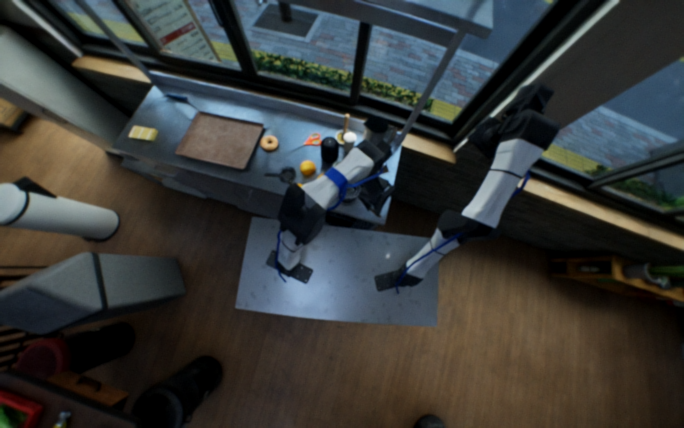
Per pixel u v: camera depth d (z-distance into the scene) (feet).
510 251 5.683
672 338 5.481
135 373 4.212
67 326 2.636
